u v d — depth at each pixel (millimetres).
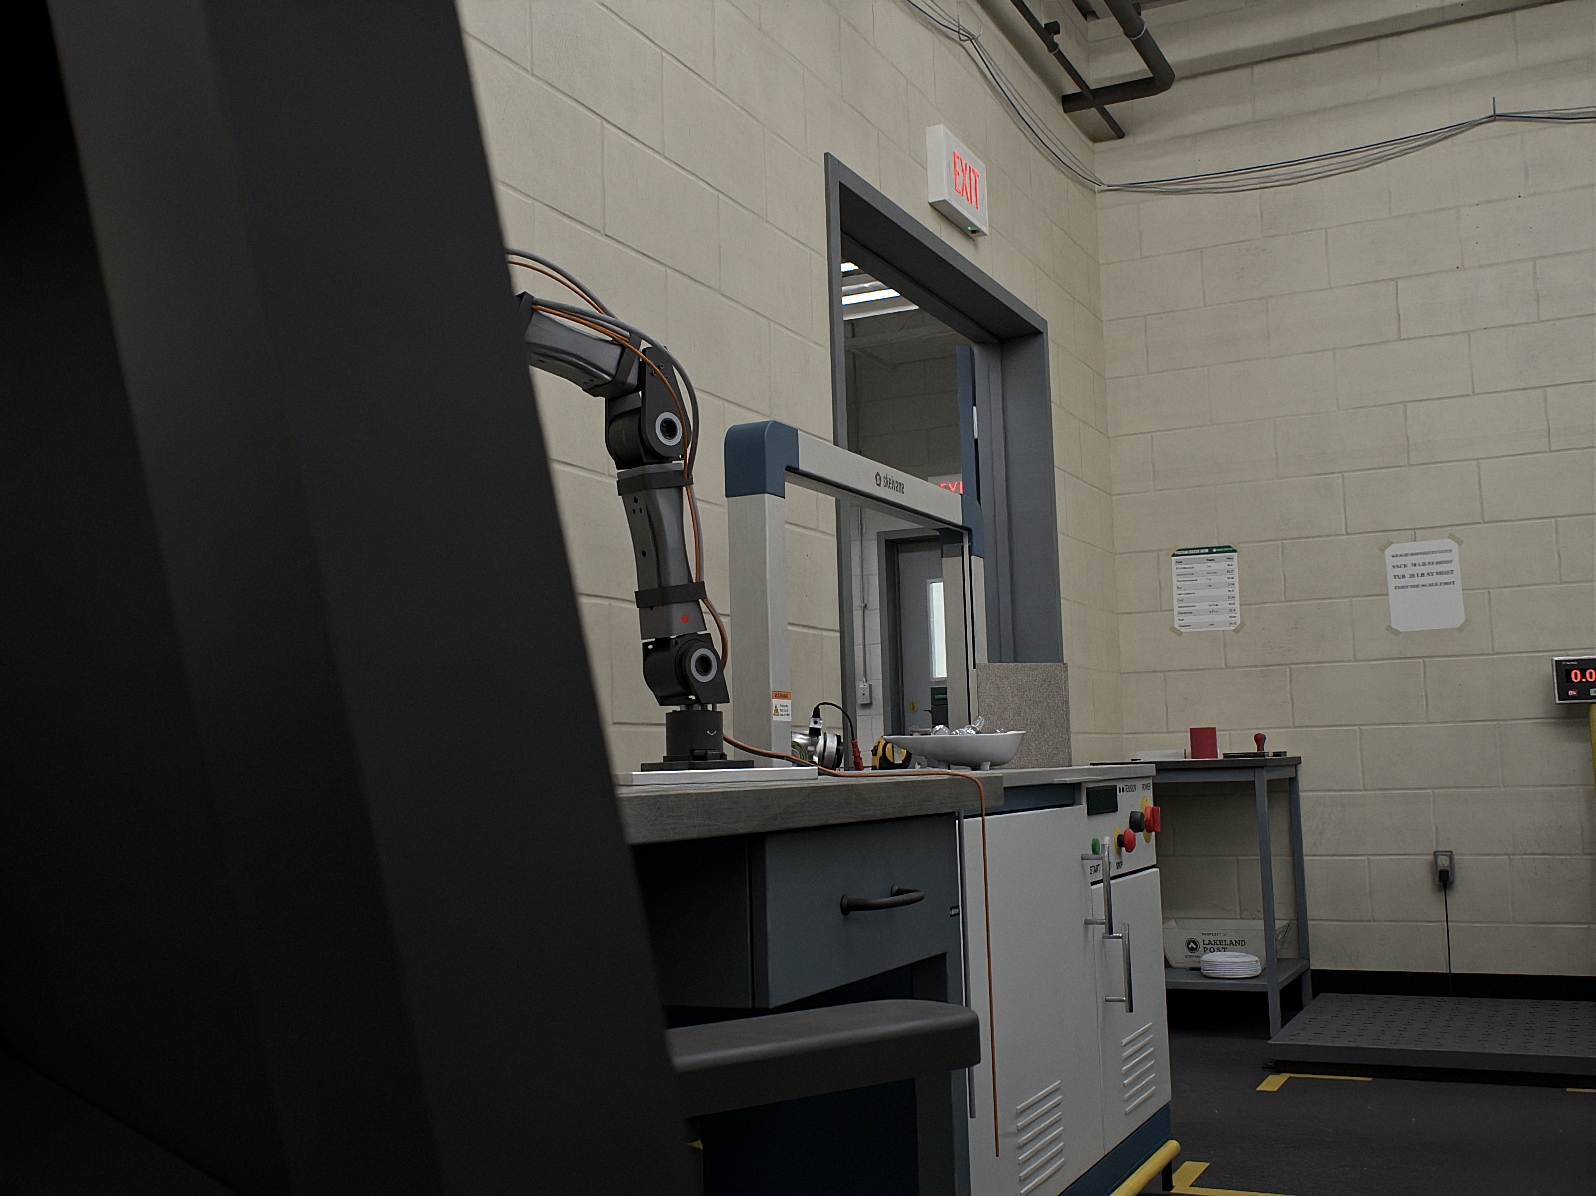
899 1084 2051
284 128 164
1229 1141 3456
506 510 174
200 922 321
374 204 169
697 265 3012
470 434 173
